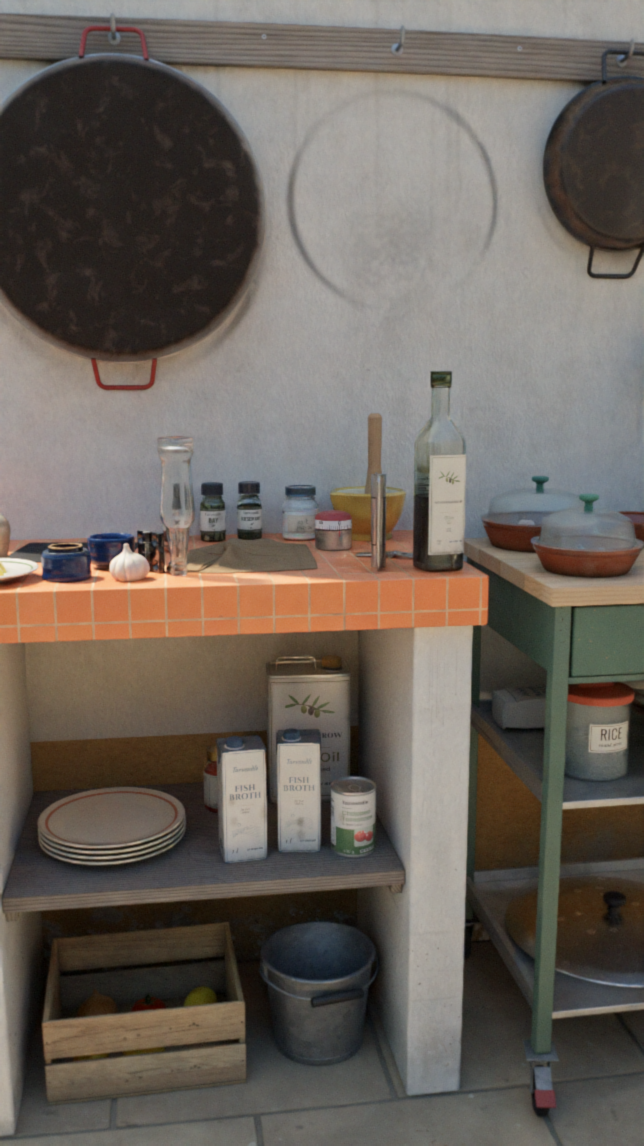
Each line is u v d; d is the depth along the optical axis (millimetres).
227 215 1734
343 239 1854
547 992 1612
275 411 1892
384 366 1906
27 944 1801
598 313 1947
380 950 1863
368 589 1487
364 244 1861
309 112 1805
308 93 1799
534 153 1875
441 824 1597
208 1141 1582
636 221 1852
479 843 2112
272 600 1469
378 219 1856
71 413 1840
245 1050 1704
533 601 1597
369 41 1781
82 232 1707
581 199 1827
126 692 1947
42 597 1421
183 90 1677
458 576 1510
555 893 1581
